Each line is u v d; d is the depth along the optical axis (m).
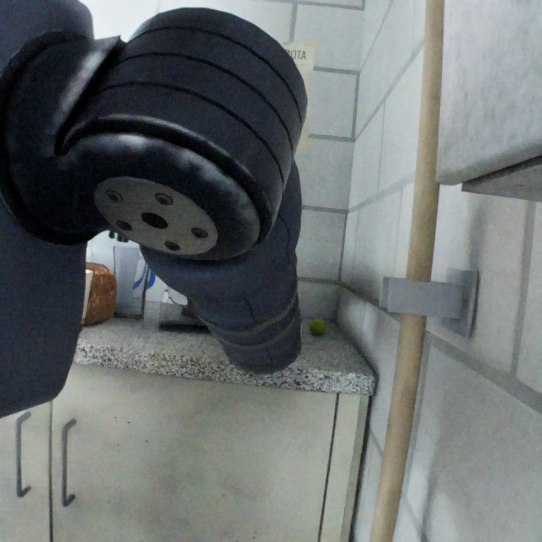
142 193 0.203
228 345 0.442
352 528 0.798
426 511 0.454
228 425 0.759
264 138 0.205
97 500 0.769
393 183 0.785
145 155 0.186
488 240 0.391
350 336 1.065
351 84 1.311
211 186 0.194
